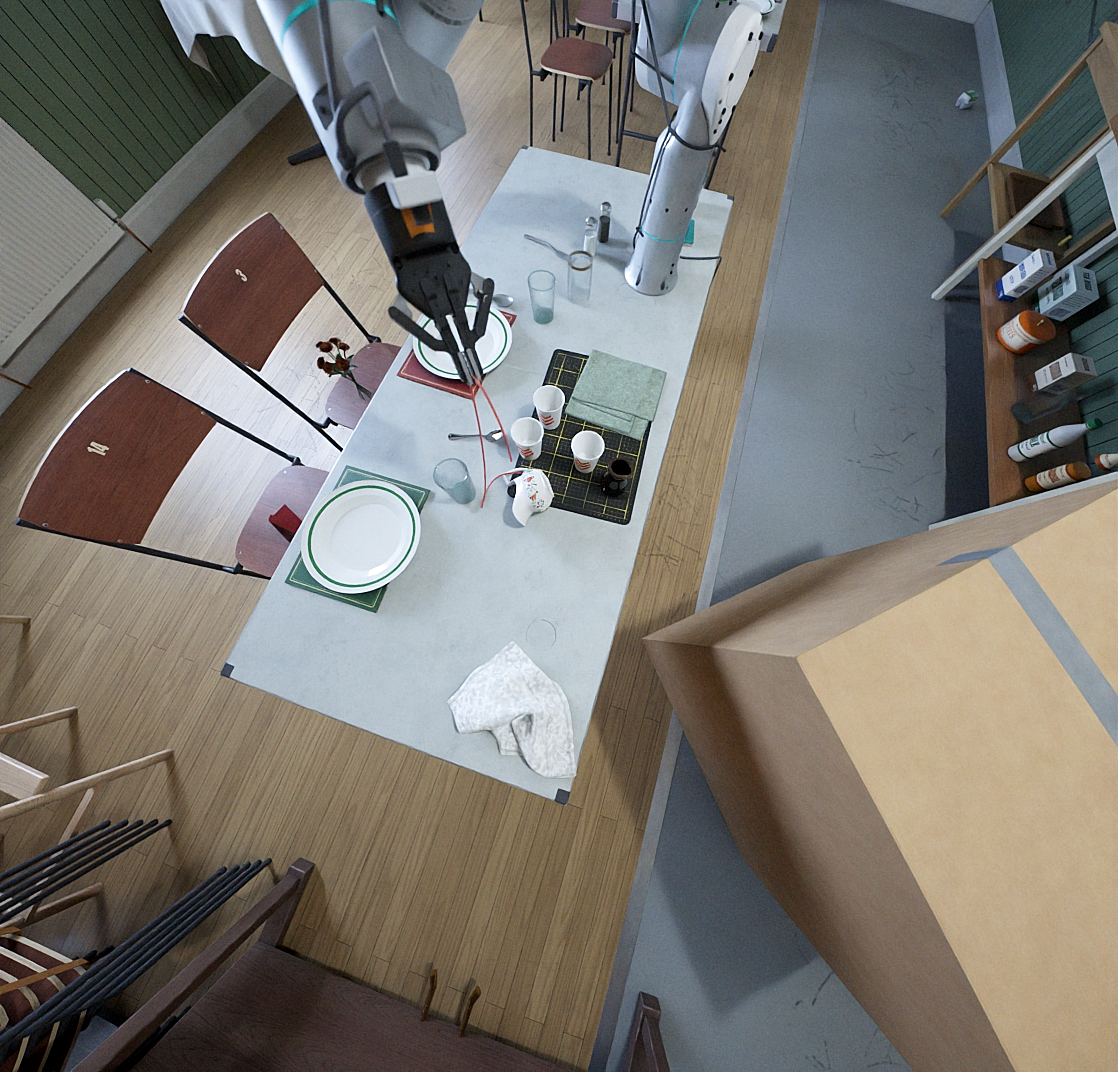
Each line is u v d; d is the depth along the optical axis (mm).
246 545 968
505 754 578
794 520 1513
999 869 408
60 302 1624
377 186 261
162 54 1655
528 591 663
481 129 2193
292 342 1701
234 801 1180
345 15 203
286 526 926
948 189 2172
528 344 818
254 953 1002
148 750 1213
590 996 1066
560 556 682
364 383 1122
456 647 632
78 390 1603
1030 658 477
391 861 1148
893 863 432
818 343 1782
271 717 1254
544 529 696
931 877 404
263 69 2063
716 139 597
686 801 1218
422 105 232
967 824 420
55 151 1463
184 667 1291
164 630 1324
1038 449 1267
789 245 1974
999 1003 372
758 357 1743
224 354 831
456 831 1177
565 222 933
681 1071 1020
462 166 2087
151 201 1805
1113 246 1459
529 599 659
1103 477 1000
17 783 906
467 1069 906
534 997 1062
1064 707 460
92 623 1323
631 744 1262
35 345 1593
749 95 2385
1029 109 2104
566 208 948
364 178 266
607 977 1080
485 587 663
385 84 212
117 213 1711
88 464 676
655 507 1512
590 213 945
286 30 207
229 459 1524
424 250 297
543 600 659
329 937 1088
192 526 1438
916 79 2536
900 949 482
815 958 1103
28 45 1298
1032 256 1471
